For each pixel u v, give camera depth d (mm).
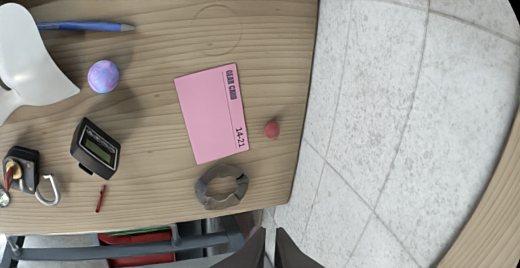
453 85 162
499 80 116
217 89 340
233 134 378
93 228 393
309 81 373
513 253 90
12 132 283
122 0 257
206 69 326
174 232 626
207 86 334
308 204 423
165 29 288
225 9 295
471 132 150
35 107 281
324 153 370
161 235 1341
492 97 126
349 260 322
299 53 348
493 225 114
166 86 322
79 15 250
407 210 225
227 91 345
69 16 246
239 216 823
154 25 283
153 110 332
